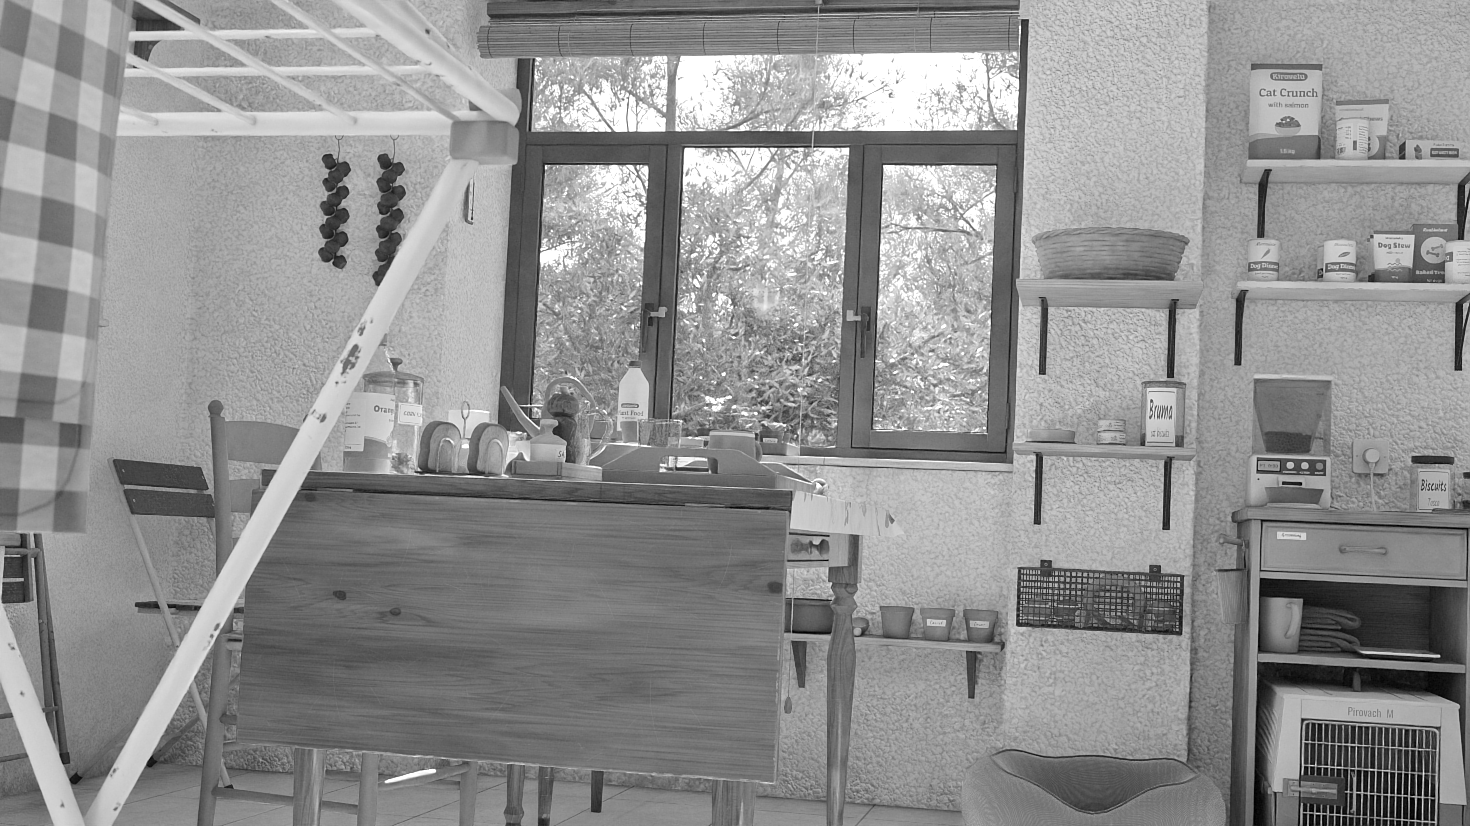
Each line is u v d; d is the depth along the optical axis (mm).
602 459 3033
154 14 4506
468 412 2862
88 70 832
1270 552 4020
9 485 807
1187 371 4329
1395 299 4422
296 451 1105
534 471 2761
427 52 953
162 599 4318
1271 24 4580
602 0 4829
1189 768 4051
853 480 4715
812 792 4671
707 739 2590
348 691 2710
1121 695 4301
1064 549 4357
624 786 4755
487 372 5088
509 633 2664
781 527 2591
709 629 2602
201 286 4893
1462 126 4464
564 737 2634
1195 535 4522
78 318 822
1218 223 4570
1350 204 4505
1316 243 4515
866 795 4641
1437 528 3952
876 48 4623
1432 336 4440
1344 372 4477
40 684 4255
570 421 2843
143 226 4644
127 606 4623
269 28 4910
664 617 2617
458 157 1096
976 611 4501
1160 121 4388
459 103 4803
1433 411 4426
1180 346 4338
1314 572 3999
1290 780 3817
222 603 1109
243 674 2748
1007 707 4355
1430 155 4368
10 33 780
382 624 2707
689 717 2598
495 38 4823
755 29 4672
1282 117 4428
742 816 2666
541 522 2667
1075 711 4321
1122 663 4307
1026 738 4340
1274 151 4425
